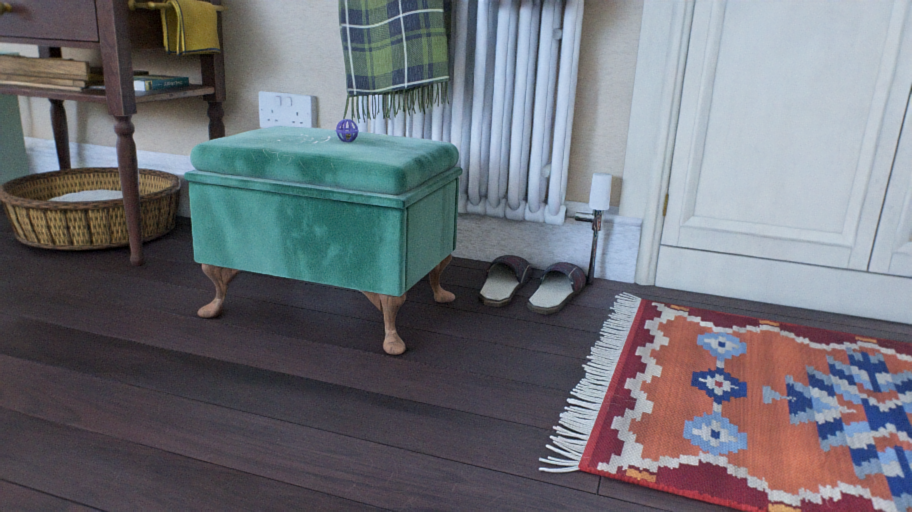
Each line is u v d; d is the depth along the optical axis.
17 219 1.689
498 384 1.190
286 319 1.402
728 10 1.453
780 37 1.438
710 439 1.049
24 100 2.139
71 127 2.112
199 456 0.964
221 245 1.323
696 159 1.551
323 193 1.217
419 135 1.633
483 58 1.535
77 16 1.490
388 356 1.272
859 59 1.405
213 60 1.779
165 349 1.258
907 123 1.404
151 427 1.025
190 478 0.919
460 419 1.082
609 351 1.315
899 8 1.353
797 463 0.999
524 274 1.630
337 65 1.783
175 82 1.752
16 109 2.084
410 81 1.445
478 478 0.945
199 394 1.118
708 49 1.476
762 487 0.941
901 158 1.425
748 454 1.015
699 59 1.490
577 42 1.534
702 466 0.981
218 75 1.802
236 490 0.900
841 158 1.467
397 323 1.406
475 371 1.230
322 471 0.945
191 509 0.862
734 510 0.904
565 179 1.631
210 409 1.078
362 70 1.474
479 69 1.541
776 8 1.425
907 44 1.365
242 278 1.603
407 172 1.189
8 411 1.048
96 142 2.098
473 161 1.607
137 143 2.051
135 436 1.002
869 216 1.475
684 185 1.575
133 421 1.038
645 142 1.589
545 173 1.592
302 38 1.792
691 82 1.509
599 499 0.914
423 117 1.626
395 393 1.147
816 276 1.547
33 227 1.682
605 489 0.934
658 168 1.584
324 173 1.210
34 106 2.133
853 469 0.992
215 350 1.263
